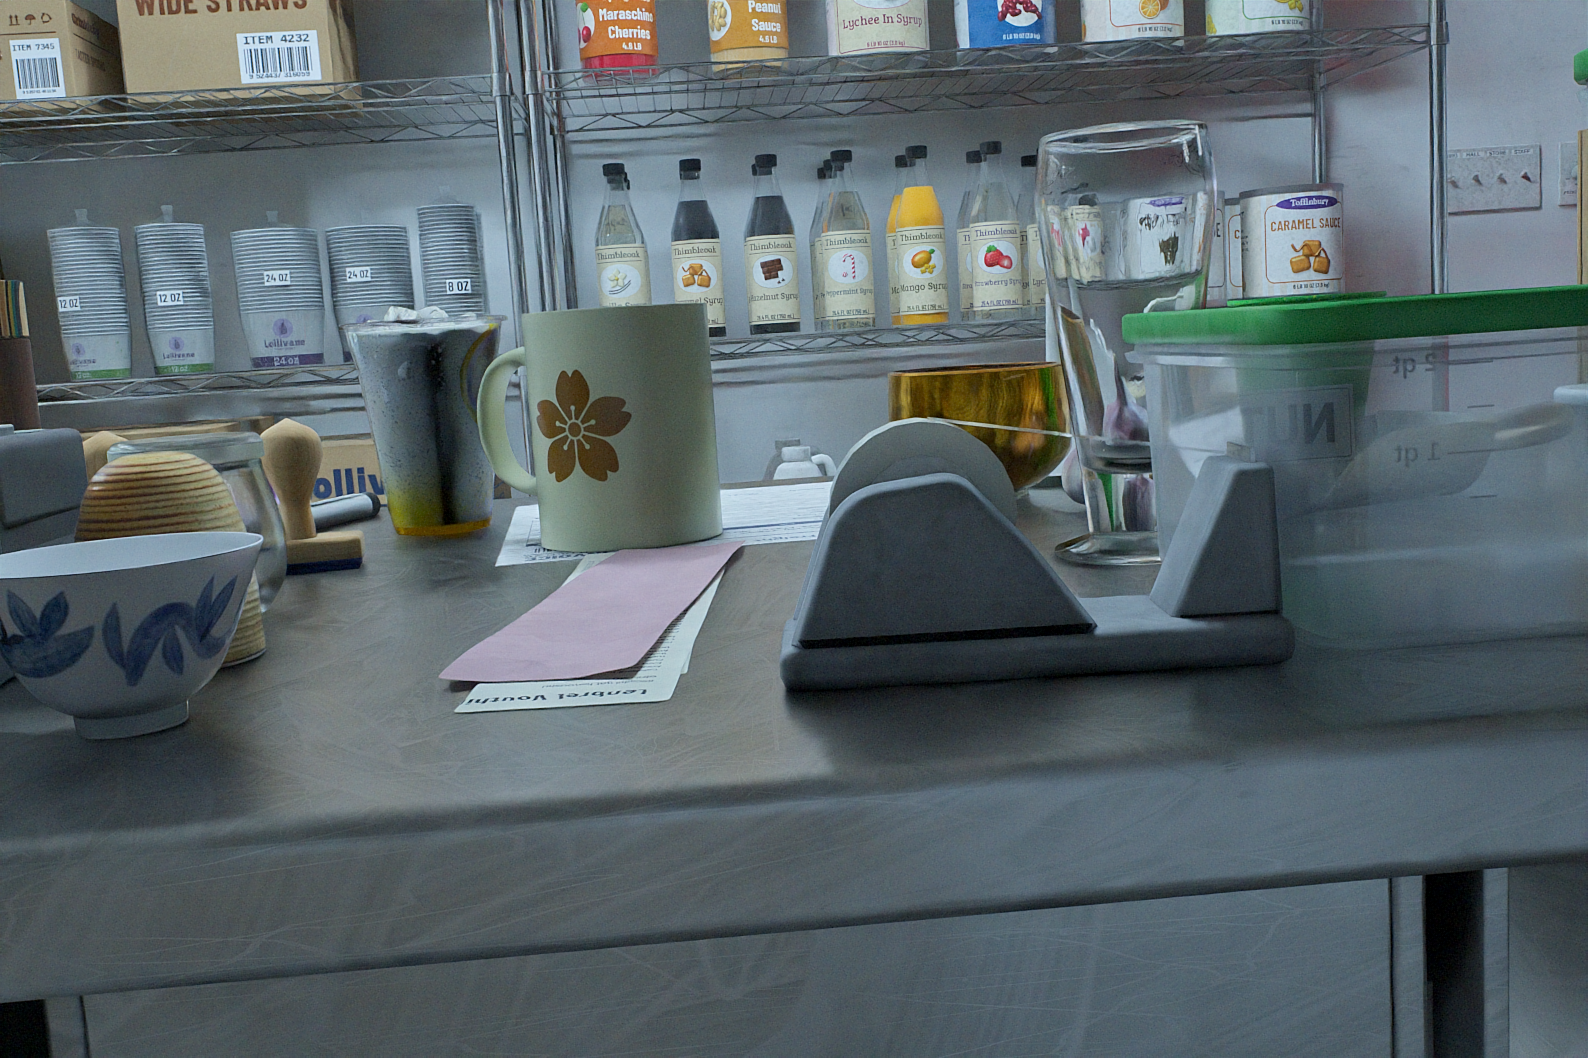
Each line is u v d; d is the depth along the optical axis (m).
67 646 0.415
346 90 2.358
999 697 0.422
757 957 0.463
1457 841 0.369
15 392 0.879
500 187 2.651
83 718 0.437
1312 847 0.367
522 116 2.638
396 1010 0.457
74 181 2.599
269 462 0.751
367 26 2.601
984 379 0.828
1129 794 0.362
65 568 0.474
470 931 0.355
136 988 0.353
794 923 0.362
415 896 0.353
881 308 2.724
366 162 2.630
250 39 2.241
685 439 0.770
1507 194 2.772
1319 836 0.367
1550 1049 0.521
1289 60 2.720
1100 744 0.370
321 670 0.519
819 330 2.721
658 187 2.670
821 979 0.465
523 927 0.356
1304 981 0.477
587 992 0.461
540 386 0.770
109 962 0.350
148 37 2.227
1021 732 0.385
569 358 0.755
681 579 0.649
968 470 0.448
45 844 0.350
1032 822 0.361
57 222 2.606
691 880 0.357
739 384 2.723
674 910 0.358
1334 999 0.478
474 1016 0.459
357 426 2.685
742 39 2.272
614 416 0.754
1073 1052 0.474
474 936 0.355
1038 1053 0.474
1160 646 0.435
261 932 0.351
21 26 2.221
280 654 0.553
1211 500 0.448
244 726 0.446
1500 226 2.785
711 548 0.738
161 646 0.425
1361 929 0.476
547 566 0.732
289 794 0.372
